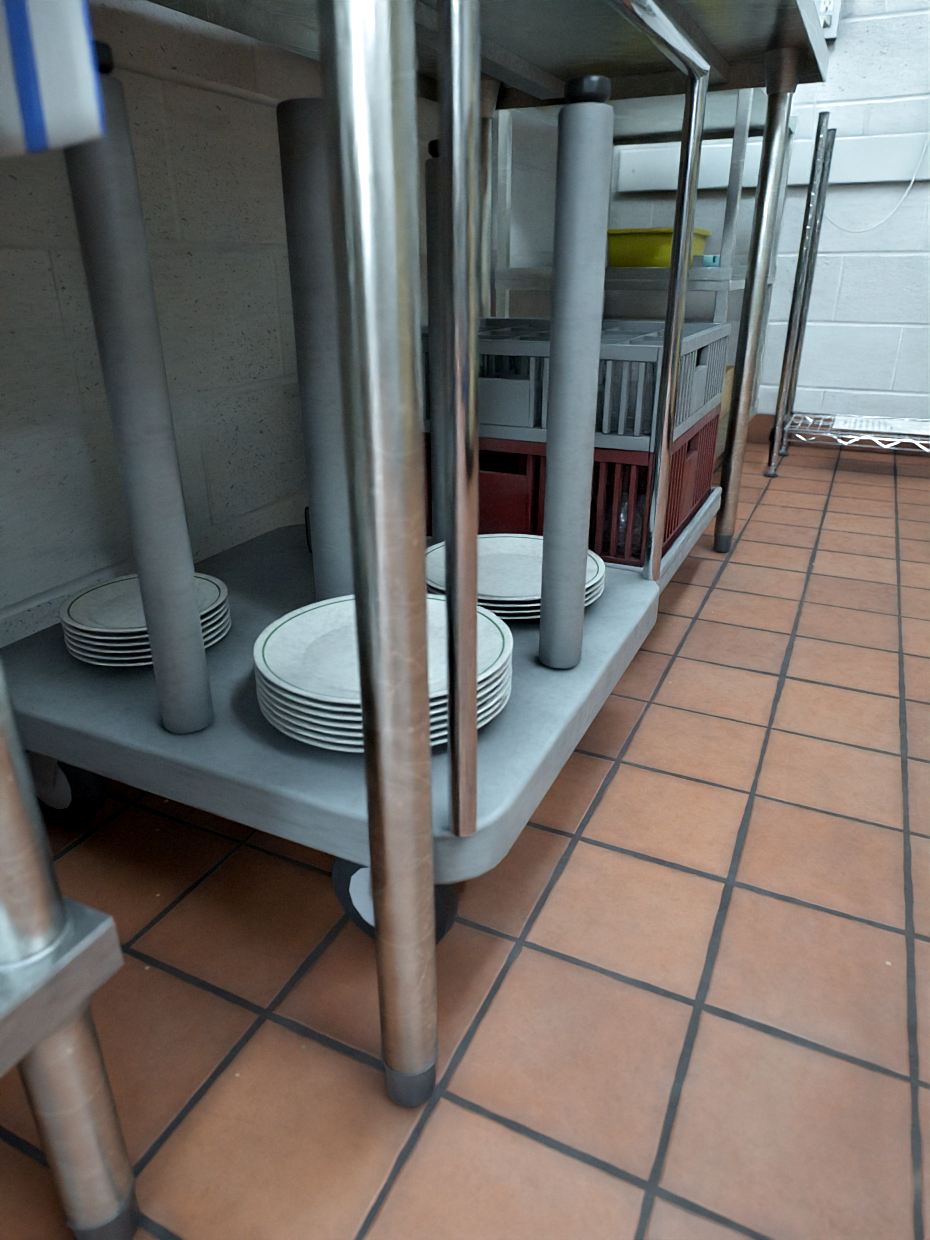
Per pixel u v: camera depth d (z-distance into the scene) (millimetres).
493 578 967
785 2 1118
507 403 1193
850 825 891
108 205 538
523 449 1207
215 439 1229
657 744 1042
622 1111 591
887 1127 580
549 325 1606
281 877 819
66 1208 479
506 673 699
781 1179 547
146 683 789
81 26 305
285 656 716
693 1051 636
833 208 2445
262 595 998
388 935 525
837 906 779
